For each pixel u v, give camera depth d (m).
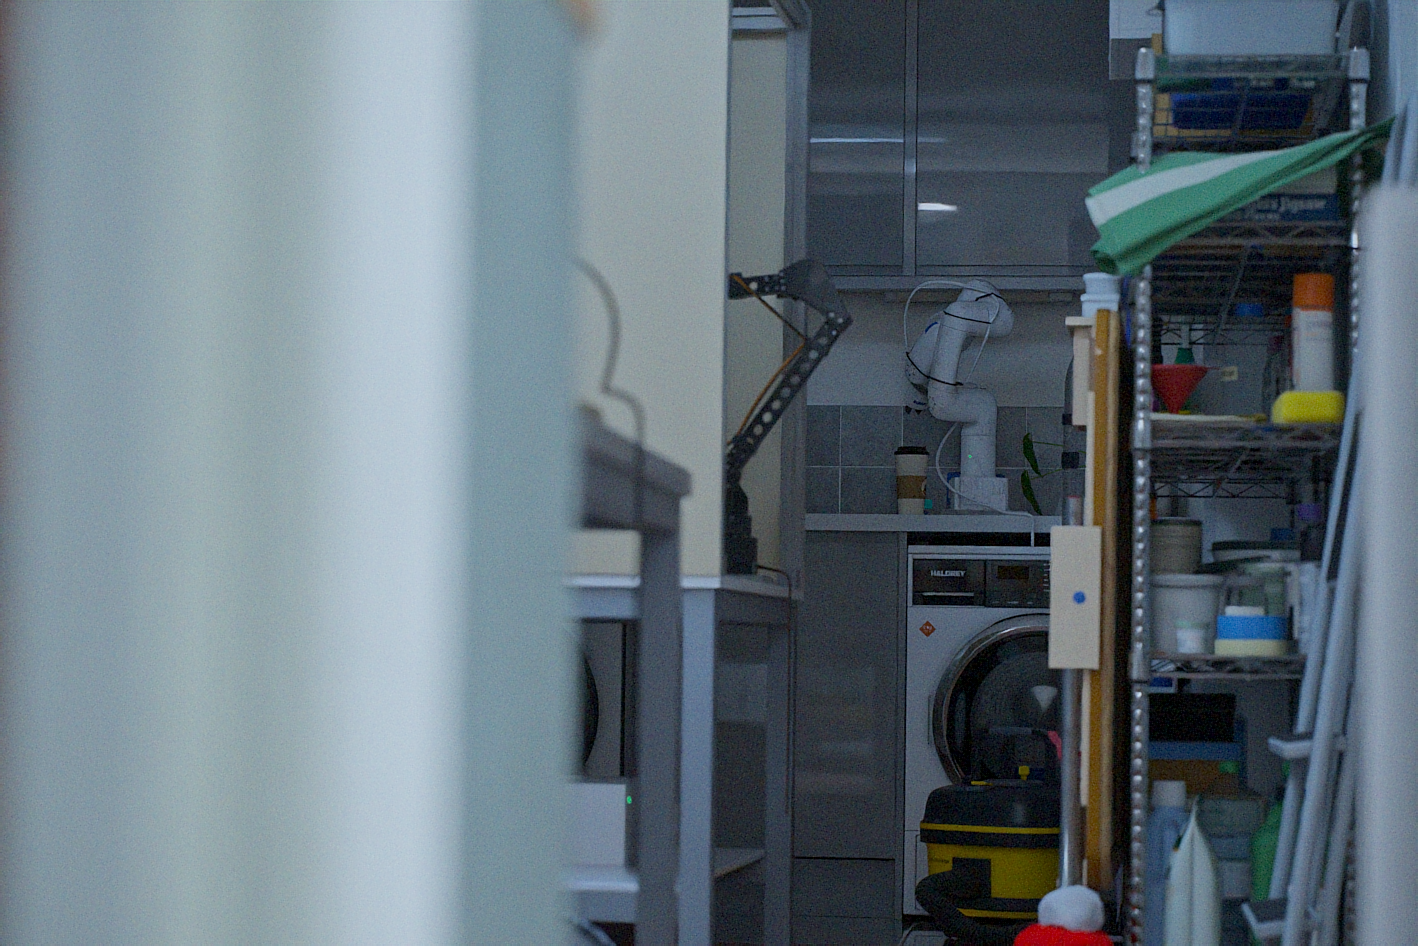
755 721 7.441
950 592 7.340
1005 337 8.062
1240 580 5.238
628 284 5.070
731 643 7.457
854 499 8.076
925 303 8.091
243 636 0.671
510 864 1.287
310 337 0.682
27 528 0.620
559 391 1.394
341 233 0.761
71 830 0.616
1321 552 5.057
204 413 0.646
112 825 0.615
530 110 1.318
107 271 0.621
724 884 7.479
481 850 1.226
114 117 0.623
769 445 6.056
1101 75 7.700
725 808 7.438
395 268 0.820
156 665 0.616
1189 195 4.975
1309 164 4.923
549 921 1.380
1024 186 7.707
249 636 0.671
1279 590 5.342
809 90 6.068
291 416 0.672
